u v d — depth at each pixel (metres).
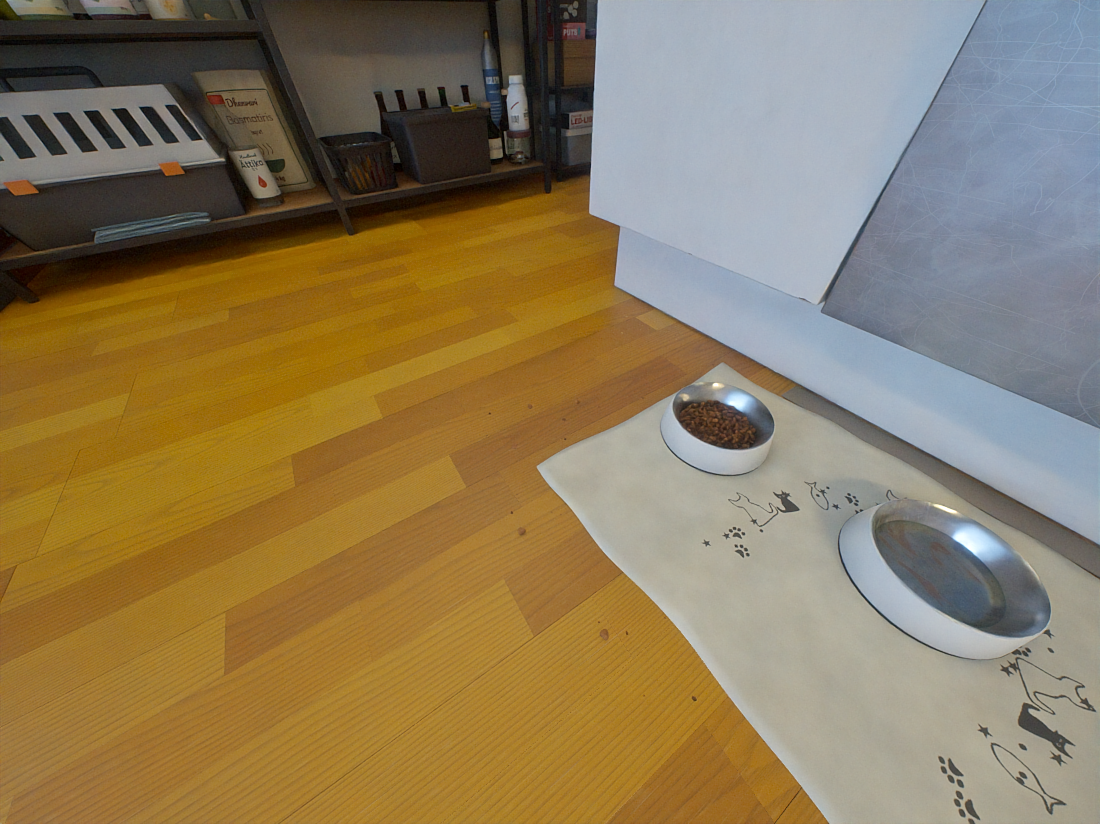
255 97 1.040
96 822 0.268
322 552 0.411
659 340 0.689
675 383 0.598
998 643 0.296
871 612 0.347
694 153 0.505
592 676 0.321
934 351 0.376
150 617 0.368
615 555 0.392
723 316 0.642
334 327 0.764
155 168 0.877
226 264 1.033
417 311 0.801
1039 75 0.252
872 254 0.381
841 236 0.401
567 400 0.578
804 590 0.363
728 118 0.450
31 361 0.711
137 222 0.926
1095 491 0.370
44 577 0.401
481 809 0.266
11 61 0.888
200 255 1.091
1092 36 0.231
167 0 0.790
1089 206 0.261
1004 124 0.274
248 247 1.126
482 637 0.345
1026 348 0.320
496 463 0.493
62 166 0.812
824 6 0.340
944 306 0.353
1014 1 0.247
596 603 0.363
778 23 0.373
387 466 0.496
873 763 0.272
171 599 0.380
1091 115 0.243
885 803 0.258
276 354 0.699
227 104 1.024
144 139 1.034
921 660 0.318
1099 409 0.302
